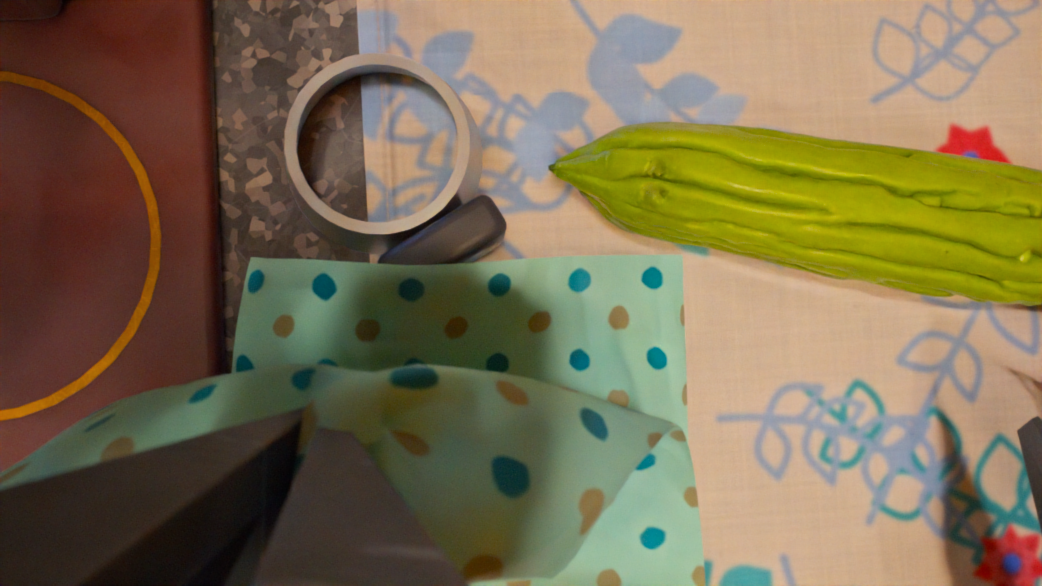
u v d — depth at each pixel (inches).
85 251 8.12
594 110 8.85
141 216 8.18
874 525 8.81
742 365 8.81
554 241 8.74
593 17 8.90
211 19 8.65
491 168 8.73
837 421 8.85
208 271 8.20
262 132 8.62
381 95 8.69
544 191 8.76
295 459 4.28
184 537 2.99
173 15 8.31
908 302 8.98
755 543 8.71
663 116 8.90
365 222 7.96
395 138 8.68
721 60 8.98
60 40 8.22
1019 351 9.03
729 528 8.70
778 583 8.70
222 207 8.55
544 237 8.73
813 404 8.84
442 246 7.68
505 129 8.77
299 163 8.63
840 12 9.10
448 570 2.67
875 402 8.89
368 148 8.65
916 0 9.18
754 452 8.76
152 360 8.11
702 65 8.96
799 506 8.77
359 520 3.00
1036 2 9.28
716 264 8.85
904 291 8.98
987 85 9.18
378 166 8.65
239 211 8.56
